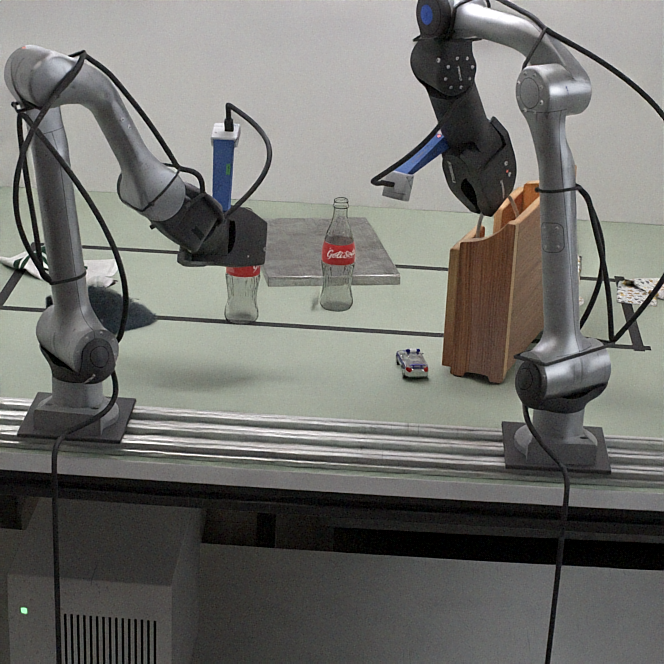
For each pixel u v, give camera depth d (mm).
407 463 2241
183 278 2876
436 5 2283
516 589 3370
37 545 2795
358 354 2609
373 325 2720
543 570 3443
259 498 2277
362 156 3243
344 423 2331
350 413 2412
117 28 3179
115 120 2170
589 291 2907
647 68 3156
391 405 2443
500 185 2465
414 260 3009
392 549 3987
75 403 2260
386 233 3136
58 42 3193
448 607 3297
